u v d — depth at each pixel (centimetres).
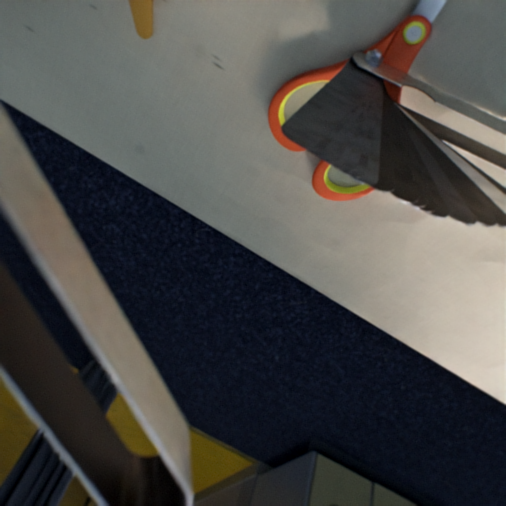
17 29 25.2
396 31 19.5
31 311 7.8
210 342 191.1
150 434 7.1
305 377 188.7
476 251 26.5
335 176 25.8
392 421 192.6
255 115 24.7
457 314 30.3
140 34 22.8
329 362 176.8
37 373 7.2
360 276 30.4
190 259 158.9
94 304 7.0
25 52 26.1
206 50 23.0
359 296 31.7
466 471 203.2
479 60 19.8
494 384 34.0
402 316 31.8
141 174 29.9
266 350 183.4
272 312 165.9
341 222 27.9
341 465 219.5
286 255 31.1
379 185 13.7
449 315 30.5
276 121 23.8
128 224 155.7
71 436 7.4
